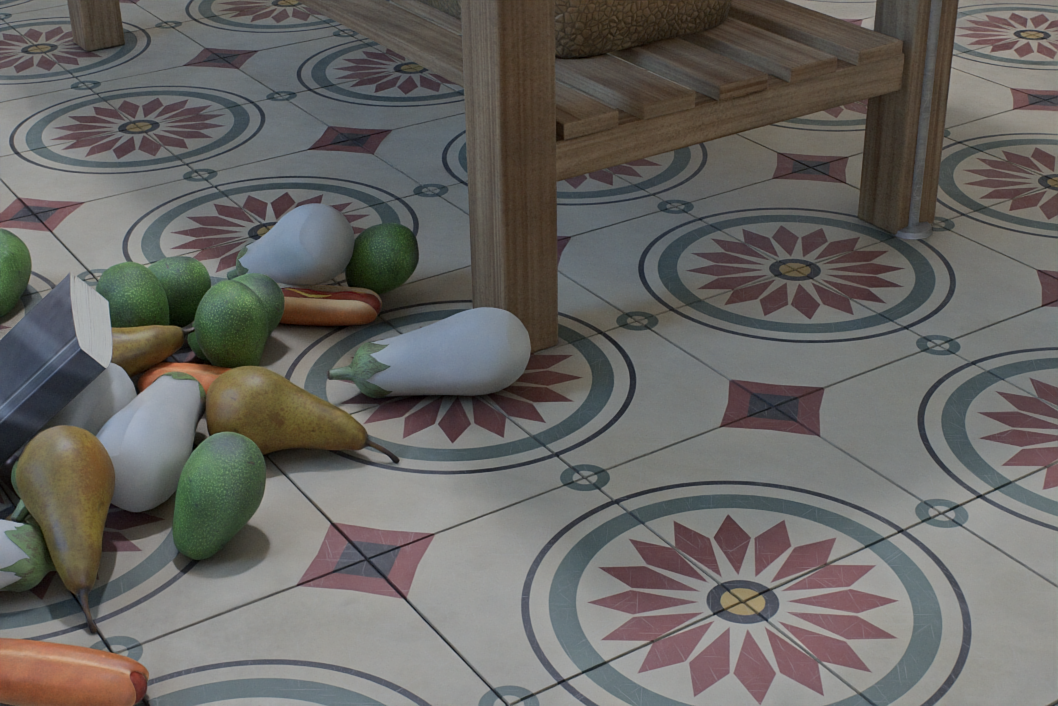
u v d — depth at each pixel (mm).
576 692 1076
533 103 1380
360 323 1539
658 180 1861
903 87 1638
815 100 1579
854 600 1158
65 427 1201
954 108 2053
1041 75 2160
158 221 1784
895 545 1217
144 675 1071
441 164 1918
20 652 1073
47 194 1859
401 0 1796
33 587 1191
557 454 1340
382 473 1319
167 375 1349
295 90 2163
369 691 1081
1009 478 1295
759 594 1169
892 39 1608
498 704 1067
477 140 1409
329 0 1769
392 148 1967
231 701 1074
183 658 1115
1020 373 1446
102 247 1725
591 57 1576
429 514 1265
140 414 1260
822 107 1588
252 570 1204
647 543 1225
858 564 1196
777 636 1123
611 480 1303
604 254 1685
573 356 1489
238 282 1417
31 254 1713
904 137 1658
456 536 1238
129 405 1283
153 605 1168
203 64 2270
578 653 1112
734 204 1795
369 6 1746
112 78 2223
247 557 1219
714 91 1505
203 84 2193
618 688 1078
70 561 1145
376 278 1546
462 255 1690
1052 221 1738
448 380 1392
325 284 1635
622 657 1107
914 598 1159
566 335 1527
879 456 1328
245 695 1079
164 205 1823
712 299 1588
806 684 1078
